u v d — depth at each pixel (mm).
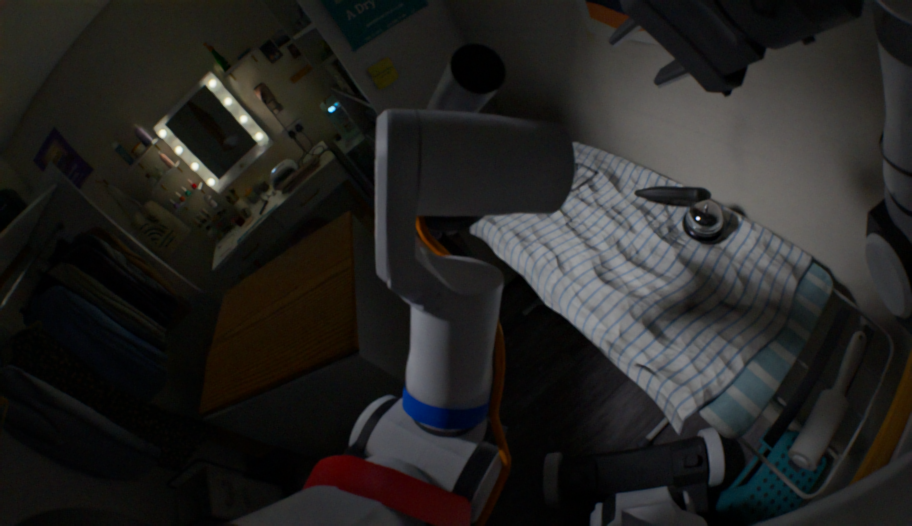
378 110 1007
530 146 194
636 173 672
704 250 503
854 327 362
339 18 800
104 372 1077
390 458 249
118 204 1635
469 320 224
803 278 372
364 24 843
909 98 57
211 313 1892
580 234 657
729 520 662
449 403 246
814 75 255
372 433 273
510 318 1598
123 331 1074
